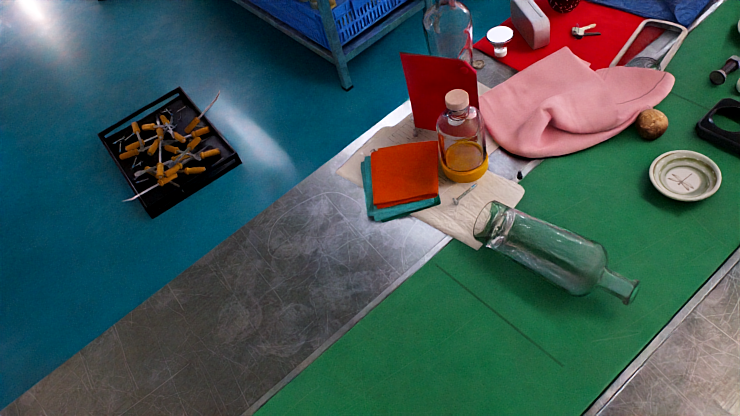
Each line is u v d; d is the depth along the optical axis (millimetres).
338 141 2276
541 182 1027
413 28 2584
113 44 2932
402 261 988
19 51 3050
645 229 939
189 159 2309
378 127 1175
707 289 867
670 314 854
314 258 1024
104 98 2695
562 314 883
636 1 1238
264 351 939
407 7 2441
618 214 963
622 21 1221
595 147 1049
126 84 2726
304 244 1045
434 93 1064
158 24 2961
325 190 1107
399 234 1020
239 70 2635
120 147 2456
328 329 941
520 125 1087
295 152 2284
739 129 1015
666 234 928
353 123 2317
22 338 2014
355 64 2516
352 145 1160
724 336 825
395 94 2368
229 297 1009
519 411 815
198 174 2295
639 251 919
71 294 2085
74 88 2780
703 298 864
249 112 2463
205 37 2825
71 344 1965
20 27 3185
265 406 885
